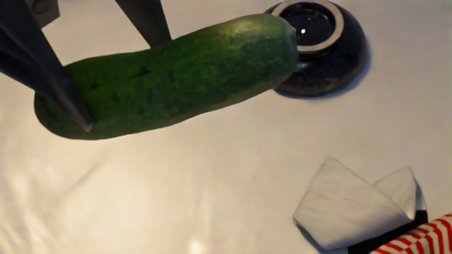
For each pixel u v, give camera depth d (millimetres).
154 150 785
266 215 740
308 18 825
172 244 730
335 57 799
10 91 835
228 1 883
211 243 728
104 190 764
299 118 795
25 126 810
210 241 729
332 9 817
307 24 821
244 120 798
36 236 743
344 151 771
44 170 780
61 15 887
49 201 762
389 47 835
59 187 769
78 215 752
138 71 441
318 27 818
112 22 877
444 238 704
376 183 738
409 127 781
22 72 465
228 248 724
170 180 766
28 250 735
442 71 815
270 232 730
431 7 861
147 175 770
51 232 744
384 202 712
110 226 744
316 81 796
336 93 808
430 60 823
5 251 736
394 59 827
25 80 464
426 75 813
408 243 707
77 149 791
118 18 879
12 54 444
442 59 823
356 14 862
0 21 411
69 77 441
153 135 795
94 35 868
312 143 778
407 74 815
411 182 733
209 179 764
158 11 462
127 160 781
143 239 734
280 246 722
